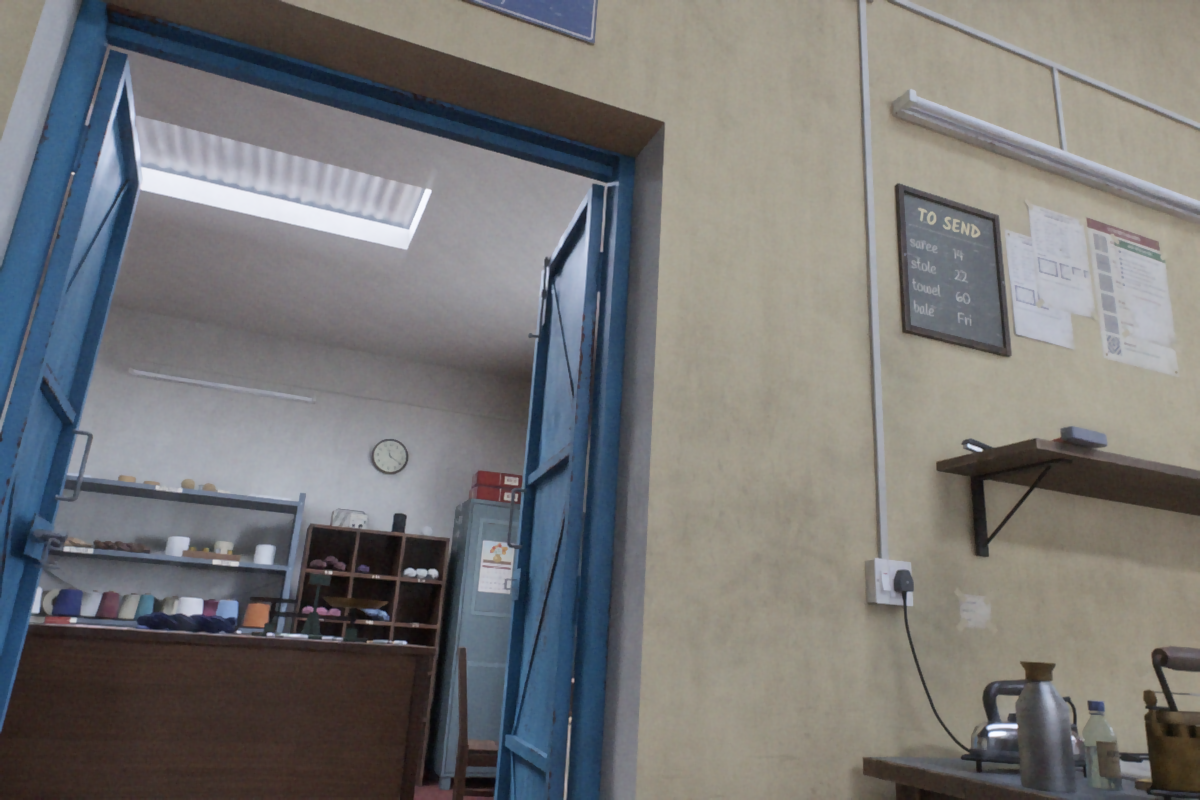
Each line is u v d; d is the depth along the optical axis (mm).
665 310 1691
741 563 1610
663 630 1512
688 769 1464
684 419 1643
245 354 5987
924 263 2007
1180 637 2028
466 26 1680
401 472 6203
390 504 6113
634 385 1728
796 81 2004
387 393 6313
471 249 4559
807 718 1580
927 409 1898
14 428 1407
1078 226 2281
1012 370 2039
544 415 2269
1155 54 2664
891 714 1654
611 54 1806
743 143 1888
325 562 5502
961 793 1336
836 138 2008
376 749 2926
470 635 5617
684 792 1451
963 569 1819
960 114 2116
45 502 1818
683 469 1613
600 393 1794
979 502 1858
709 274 1757
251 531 5707
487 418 6570
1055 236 2231
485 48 1684
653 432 1609
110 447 5507
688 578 1558
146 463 5565
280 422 5961
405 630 5910
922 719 1679
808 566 1667
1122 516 2058
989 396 1985
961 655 1758
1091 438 1621
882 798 1598
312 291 5260
